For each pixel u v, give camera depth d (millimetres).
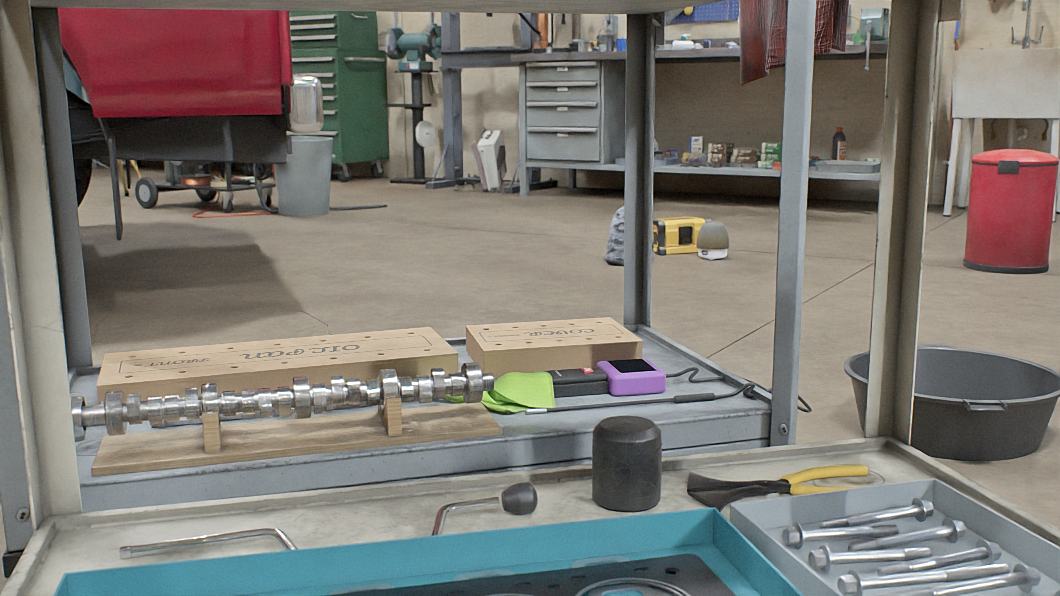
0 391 1129
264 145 3649
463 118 7761
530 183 7088
